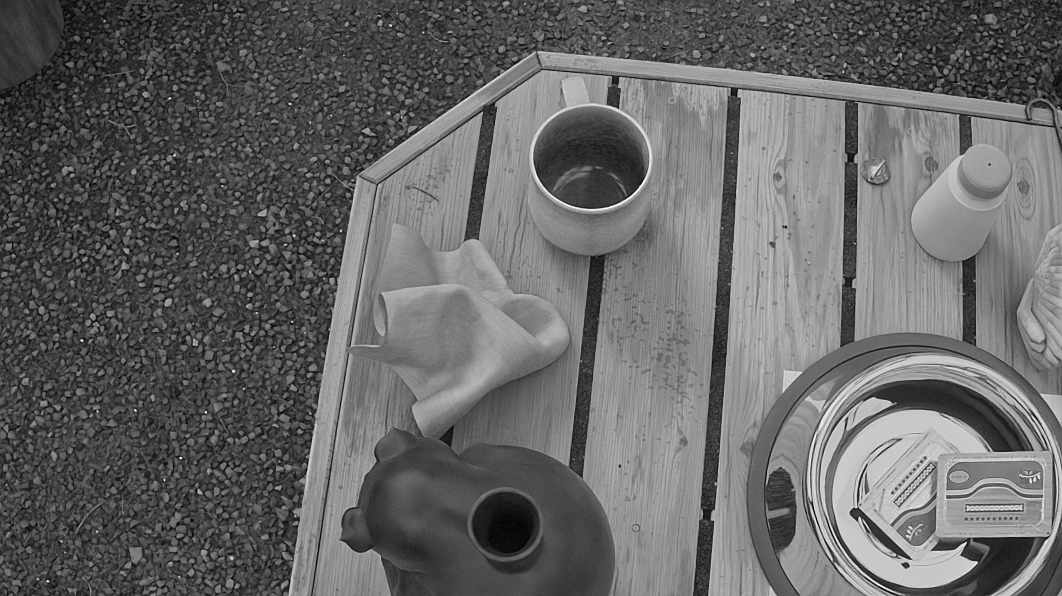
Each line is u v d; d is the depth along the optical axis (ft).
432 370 3.067
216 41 6.524
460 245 3.233
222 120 6.358
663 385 3.104
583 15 6.539
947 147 3.318
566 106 3.077
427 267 3.103
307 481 3.033
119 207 6.209
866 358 3.058
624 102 3.367
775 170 3.298
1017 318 3.096
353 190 6.194
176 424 5.810
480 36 6.506
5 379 5.904
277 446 5.776
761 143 3.325
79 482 5.729
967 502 2.870
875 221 3.245
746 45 6.470
